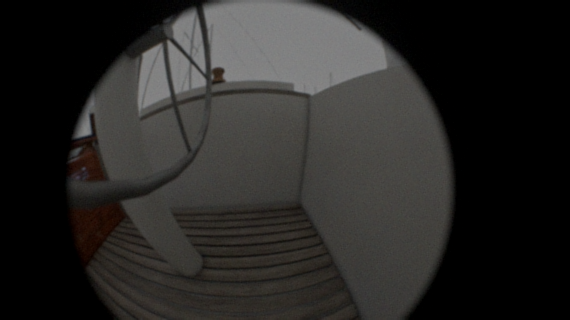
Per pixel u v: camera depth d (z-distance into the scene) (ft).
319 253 1.328
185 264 0.924
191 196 2.201
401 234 0.389
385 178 0.563
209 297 0.885
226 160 1.917
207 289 0.924
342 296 0.736
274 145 1.868
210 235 1.686
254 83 2.488
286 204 2.538
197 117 1.471
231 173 2.050
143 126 1.291
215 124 1.582
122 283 0.534
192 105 1.350
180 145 1.654
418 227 0.260
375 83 0.374
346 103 0.786
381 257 0.524
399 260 0.347
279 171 2.126
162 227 0.696
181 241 0.901
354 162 0.897
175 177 0.564
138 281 0.701
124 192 0.220
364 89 0.507
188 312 0.628
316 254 1.322
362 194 0.827
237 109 1.505
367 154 0.718
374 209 0.682
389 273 0.393
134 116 0.364
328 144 1.283
